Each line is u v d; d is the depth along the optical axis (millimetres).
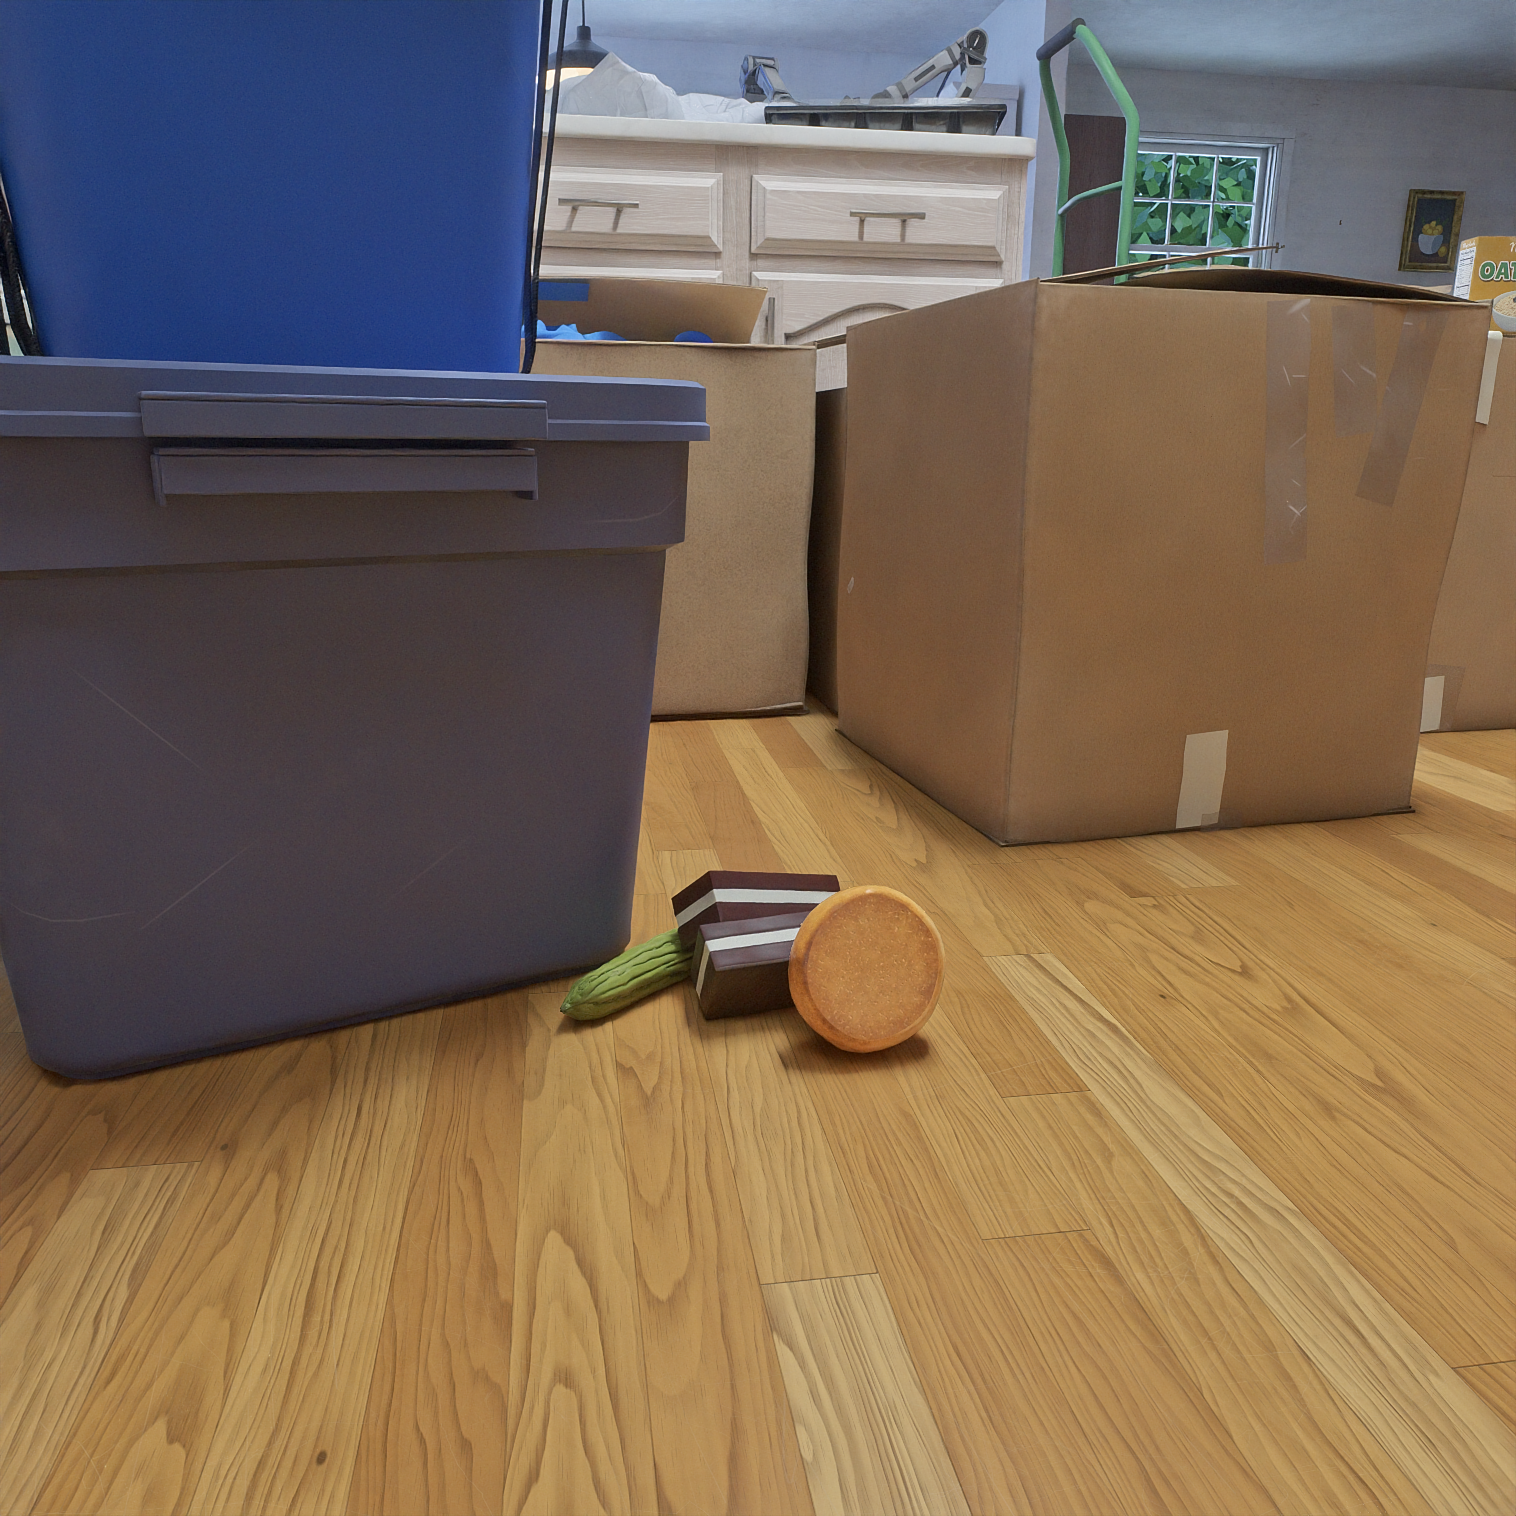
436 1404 495
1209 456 1120
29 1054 737
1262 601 1172
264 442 662
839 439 1641
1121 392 1087
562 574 782
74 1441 475
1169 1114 714
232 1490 454
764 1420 488
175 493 620
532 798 819
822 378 2214
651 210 2097
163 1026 740
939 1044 794
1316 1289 567
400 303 777
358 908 780
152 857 707
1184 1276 575
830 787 1377
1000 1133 692
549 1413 491
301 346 758
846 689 1586
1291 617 1186
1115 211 5656
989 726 1186
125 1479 458
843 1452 473
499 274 804
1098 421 1088
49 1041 721
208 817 716
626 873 884
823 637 1773
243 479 634
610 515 775
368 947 792
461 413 676
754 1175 651
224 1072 751
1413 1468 468
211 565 669
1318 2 5820
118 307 707
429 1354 522
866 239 2166
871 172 2159
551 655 795
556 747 817
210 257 721
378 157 746
